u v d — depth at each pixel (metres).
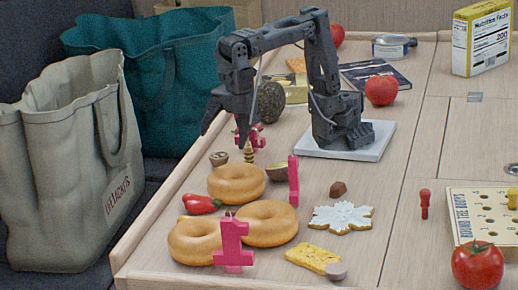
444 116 1.641
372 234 1.267
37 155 1.625
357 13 2.574
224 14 2.174
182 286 1.163
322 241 1.259
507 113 1.634
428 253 1.210
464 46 1.789
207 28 2.210
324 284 1.158
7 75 2.031
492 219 1.237
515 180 1.389
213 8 2.177
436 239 1.242
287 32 1.350
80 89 2.008
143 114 2.142
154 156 2.188
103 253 1.779
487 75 1.822
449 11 2.505
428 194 1.273
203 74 2.061
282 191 1.409
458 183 1.393
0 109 1.740
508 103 1.678
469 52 1.790
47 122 1.591
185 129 2.139
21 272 1.726
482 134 1.556
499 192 1.306
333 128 1.516
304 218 1.324
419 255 1.207
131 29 2.257
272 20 2.649
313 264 1.187
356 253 1.223
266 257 1.230
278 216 1.251
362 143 1.505
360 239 1.256
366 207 1.324
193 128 2.137
